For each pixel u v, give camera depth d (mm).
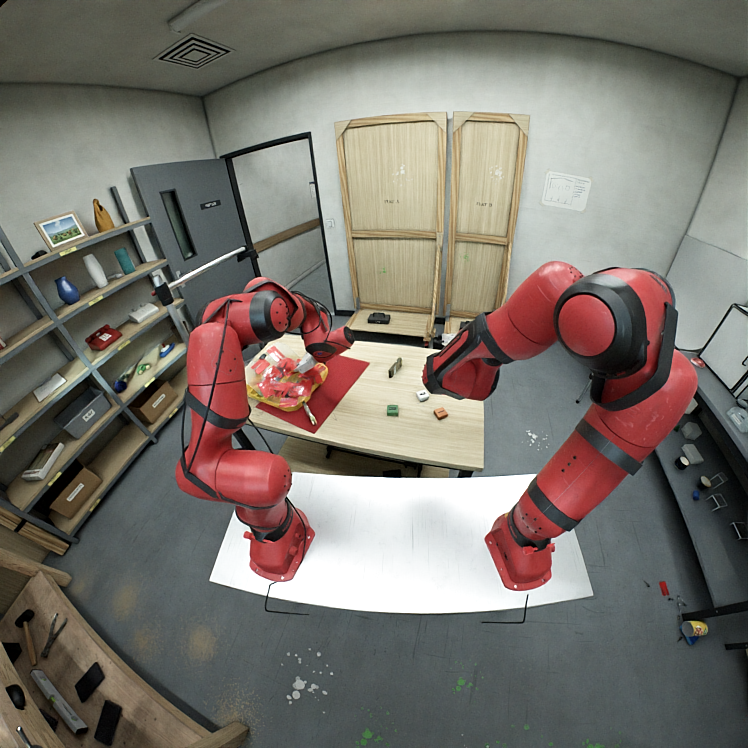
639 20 651
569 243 2048
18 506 835
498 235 2163
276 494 428
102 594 940
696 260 1427
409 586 562
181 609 974
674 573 908
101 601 910
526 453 1670
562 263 320
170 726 471
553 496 352
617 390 264
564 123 1434
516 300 378
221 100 1787
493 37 1161
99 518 1295
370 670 836
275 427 953
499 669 792
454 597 533
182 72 1238
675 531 1073
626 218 1720
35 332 918
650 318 206
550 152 1615
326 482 803
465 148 1751
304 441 1596
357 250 2618
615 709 555
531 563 509
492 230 2150
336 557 625
